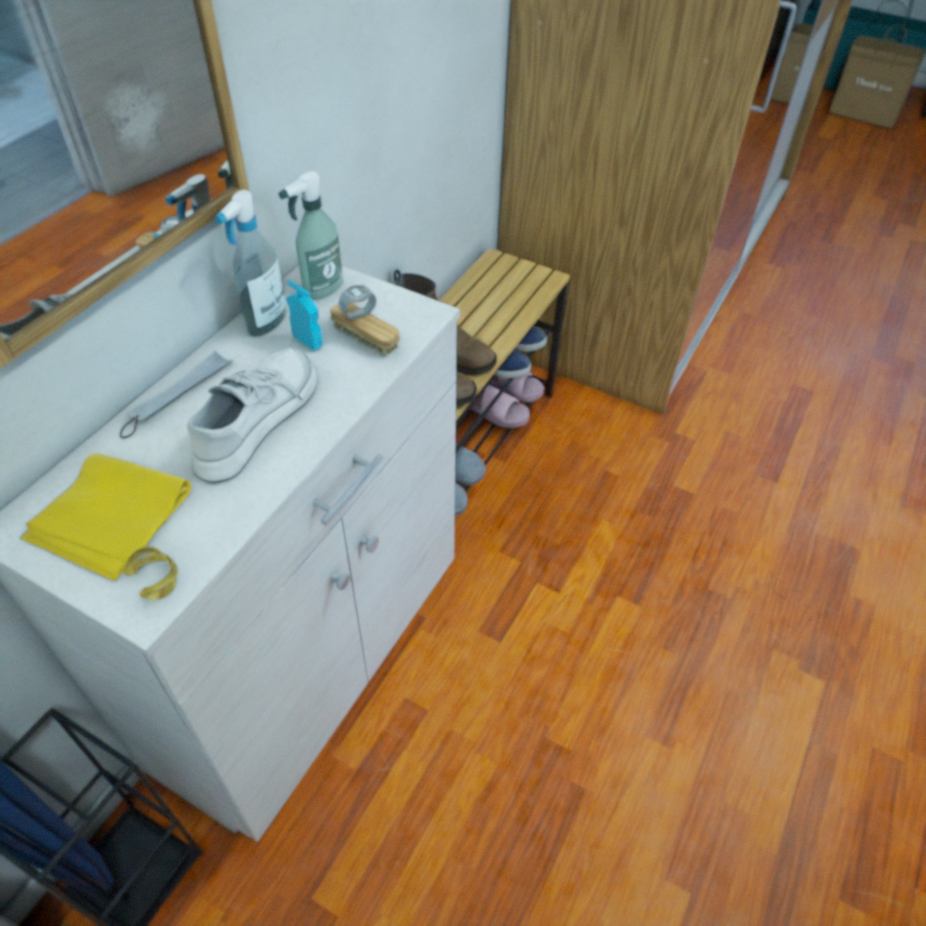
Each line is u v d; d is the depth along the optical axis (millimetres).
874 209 3352
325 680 1600
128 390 1287
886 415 2537
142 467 1173
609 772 1773
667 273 2177
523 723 1844
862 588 2105
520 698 1885
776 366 2682
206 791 1508
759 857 1663
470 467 2213
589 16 1838
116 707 1403
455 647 1970
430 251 2039
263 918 1573
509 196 2272
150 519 1134
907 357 2726
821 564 2153
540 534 2202
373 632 1742
